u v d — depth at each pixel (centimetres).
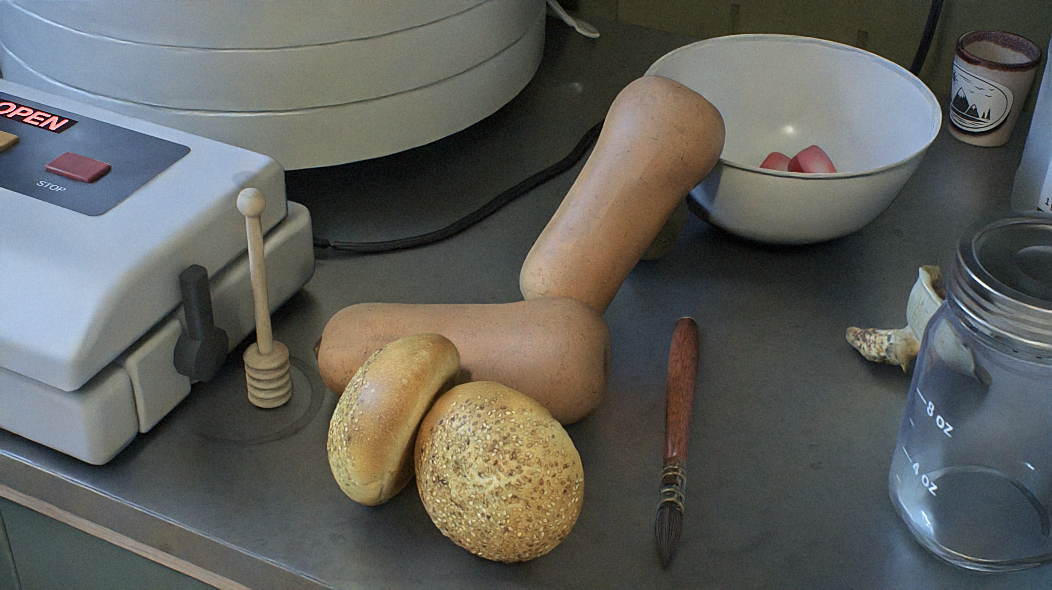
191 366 62.0
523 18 81.0
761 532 58.9
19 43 76.6
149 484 60.4
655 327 70.5
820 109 82.1
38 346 56.9
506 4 78.5
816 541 58.5
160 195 62.9
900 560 57.8
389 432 55.0
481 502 53.8
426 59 75.2
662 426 64.3
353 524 58.8
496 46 79.0
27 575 73.0
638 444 63.3
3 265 59.1
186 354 62.0
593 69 93.8
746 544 58.3
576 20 99.1
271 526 58.6
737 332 70.3
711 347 69.2
